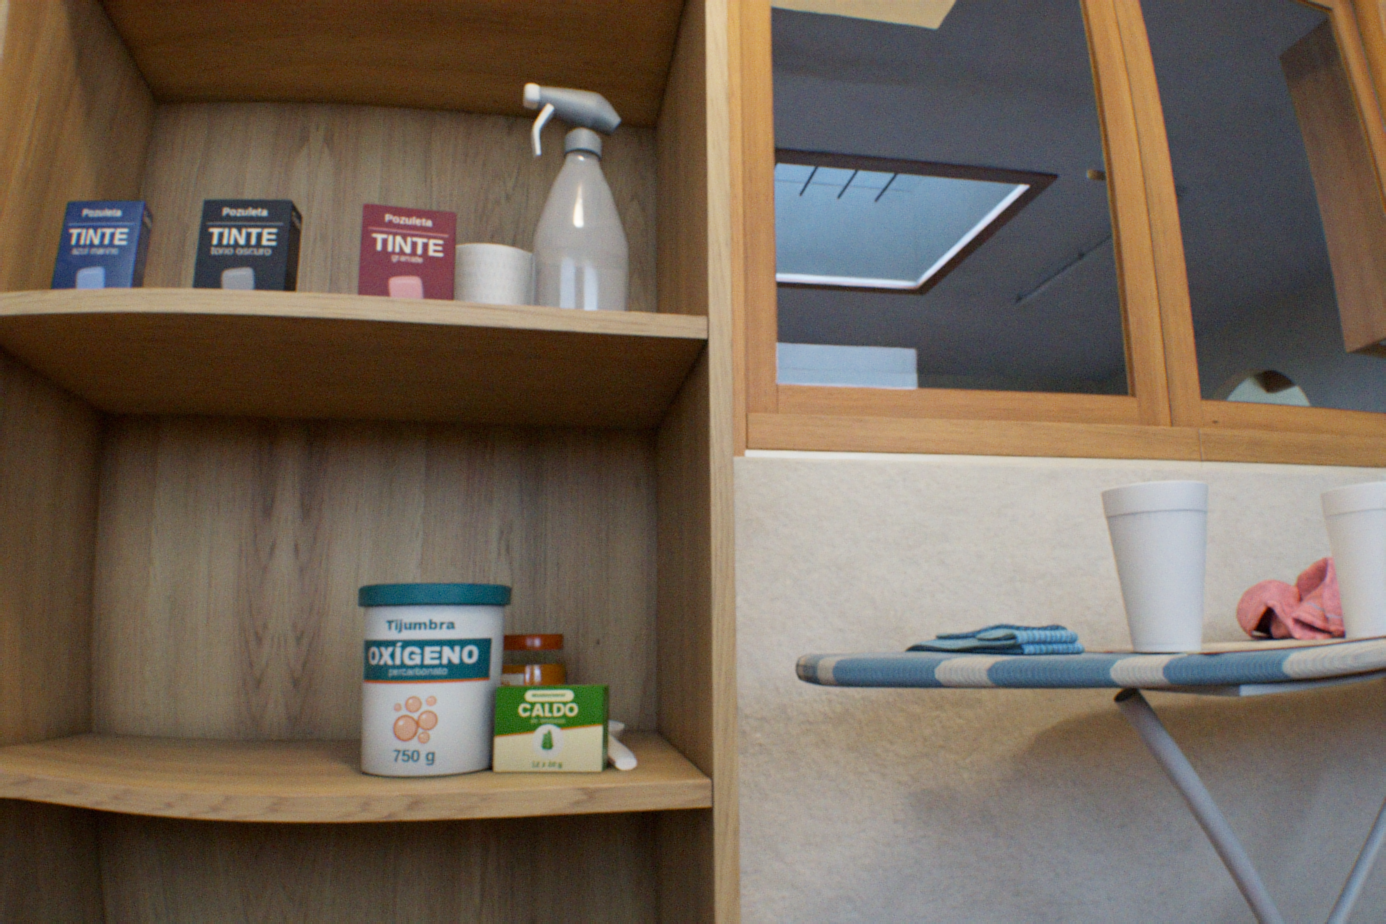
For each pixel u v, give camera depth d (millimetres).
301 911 841
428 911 864
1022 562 1063
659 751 766
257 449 906
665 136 957
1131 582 720
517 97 979
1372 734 1124
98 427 862
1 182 621
